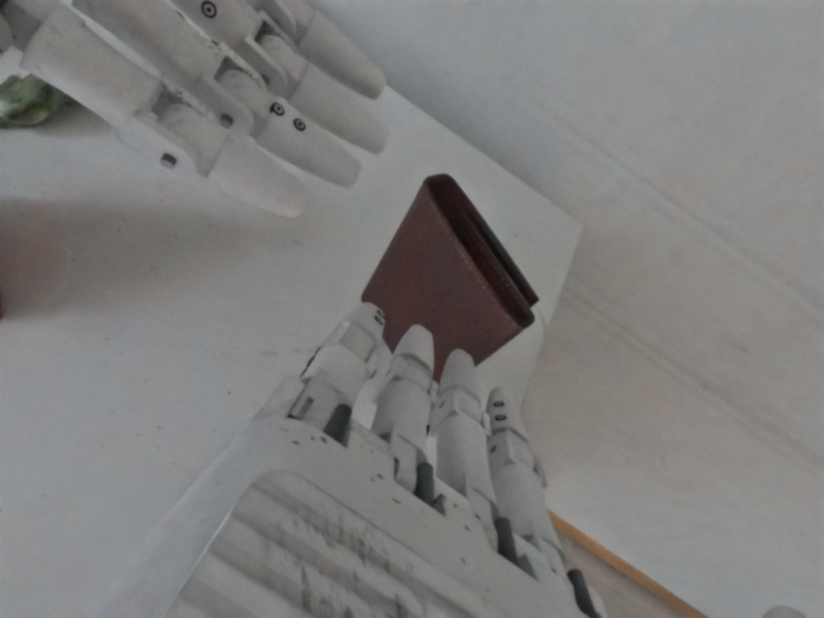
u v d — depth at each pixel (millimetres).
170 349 222
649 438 820
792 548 857
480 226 199
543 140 522
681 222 516
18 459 179
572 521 1223
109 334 215
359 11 514
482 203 378
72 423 192
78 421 193
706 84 416
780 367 591
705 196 485
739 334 584
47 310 210
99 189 251
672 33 401
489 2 449
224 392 222
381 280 250
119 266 233
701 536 976
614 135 483
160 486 192
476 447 109
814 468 688
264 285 260
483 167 405
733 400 667
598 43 432
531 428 981
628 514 1054
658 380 707
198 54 100
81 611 164
